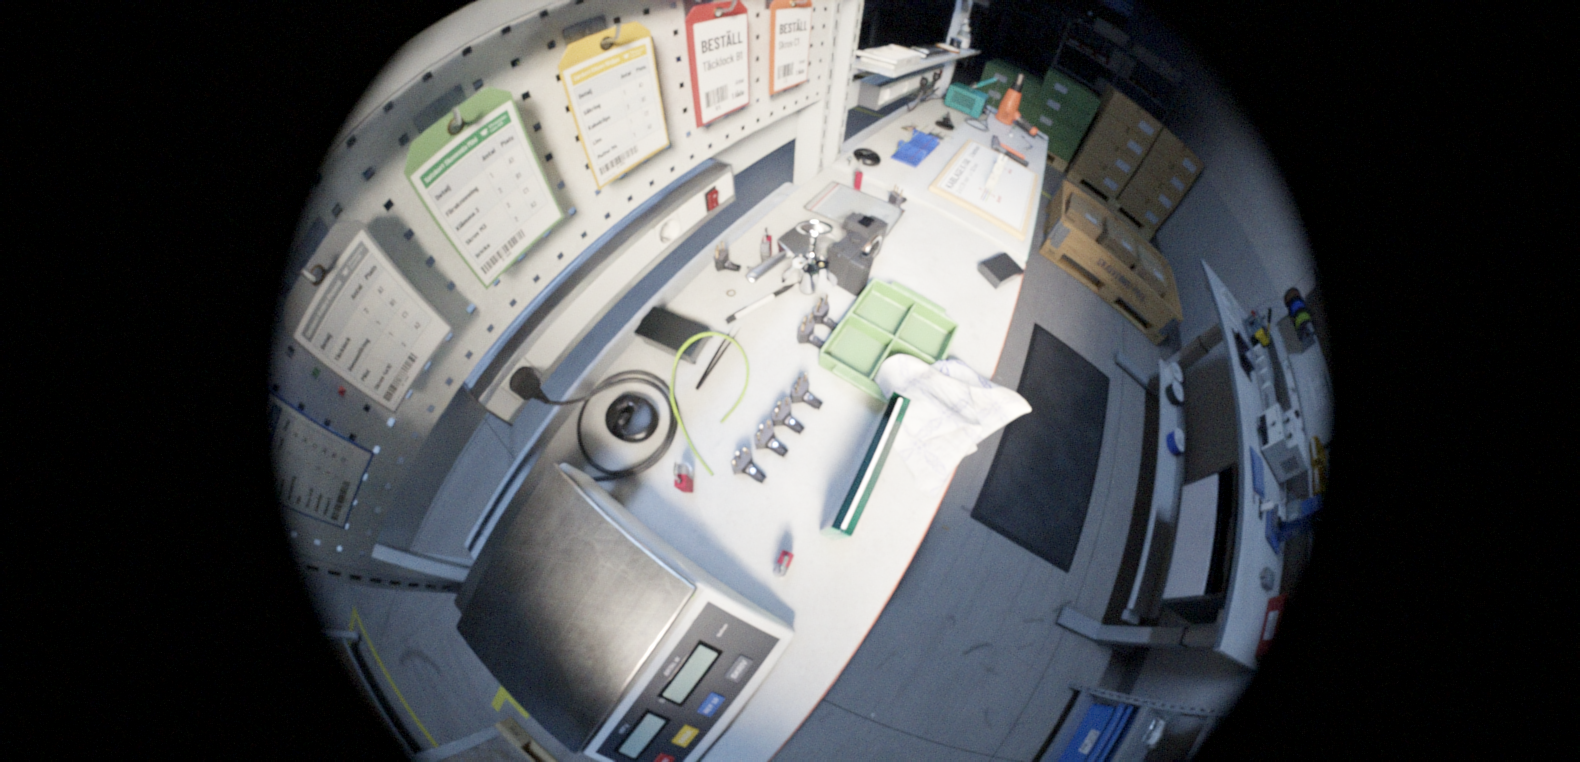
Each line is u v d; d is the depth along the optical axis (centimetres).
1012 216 73.3
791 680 36.3
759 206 73.2
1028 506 134.4
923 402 47.6
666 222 48.5
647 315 53.6
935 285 62.6
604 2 15.7
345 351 11.9
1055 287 192.0
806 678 36.5
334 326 10.2
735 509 45.1
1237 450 92.8
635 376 51.9
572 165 27.8
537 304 37.1
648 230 43.9
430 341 20.6
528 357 36.4
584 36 17.5
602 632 28.6
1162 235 227.5
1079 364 167.2
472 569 36.9
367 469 16.3
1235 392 63.6
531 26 12.5
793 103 51.6
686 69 30.4
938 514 133.4
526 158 20.6
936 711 99.5
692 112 36.5
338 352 11.2
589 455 46.5
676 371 52.6
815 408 50.5
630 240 42.0
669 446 47.4
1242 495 47.9
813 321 53.6
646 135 30.4
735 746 31.6
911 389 49.0
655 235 45.7
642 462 46.8
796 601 40.8
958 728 95.3
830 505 46.0
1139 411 159.1
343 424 14.2
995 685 103.0
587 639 28.1
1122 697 66.2
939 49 72.8
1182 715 43.6
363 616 72.5
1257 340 70.8
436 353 23.9
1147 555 96.5
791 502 45.9
